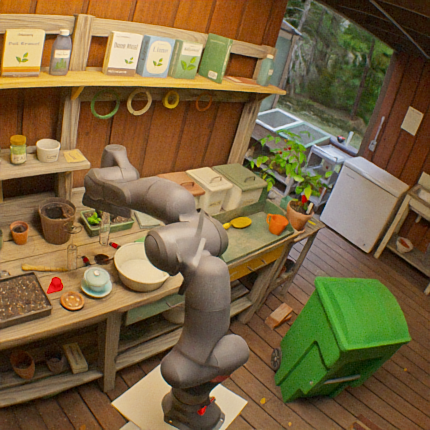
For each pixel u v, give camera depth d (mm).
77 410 1368
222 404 971
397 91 3621
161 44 1323
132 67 1287
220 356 767
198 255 756
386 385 1880
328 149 4172
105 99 1420
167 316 1887
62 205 1420
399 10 1868
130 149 1706
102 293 1195
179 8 1471
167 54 1367
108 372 1439
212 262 747
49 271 1213
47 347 1462
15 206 1347
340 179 3678
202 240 786
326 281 1732
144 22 1397
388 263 3451
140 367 1783
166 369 716
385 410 1656
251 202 2005
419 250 3492
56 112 1338
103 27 1226
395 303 1580
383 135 3842
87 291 1178
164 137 1818
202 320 726
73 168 1264
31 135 1304
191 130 1923
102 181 977
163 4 1407
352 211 3597
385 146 3839
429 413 1575
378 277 3167
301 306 2593
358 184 3512
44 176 1439
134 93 1459
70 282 1207
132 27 1309
